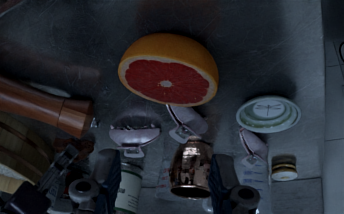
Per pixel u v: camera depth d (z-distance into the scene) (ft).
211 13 0.990
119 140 1.712
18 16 1.073
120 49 1.200
